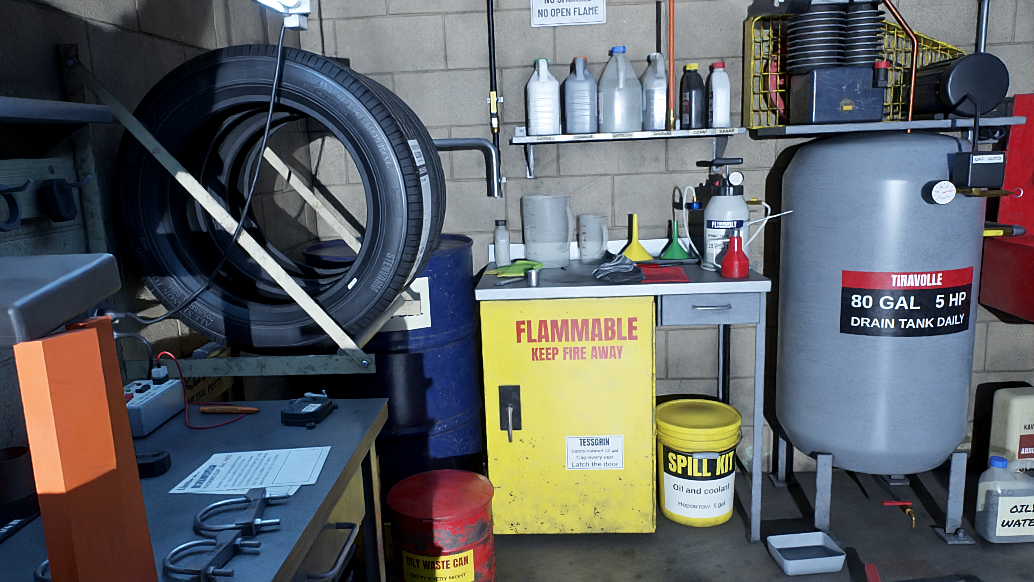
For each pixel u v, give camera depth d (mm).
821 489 2470
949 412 2335
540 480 2494
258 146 1845
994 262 2683
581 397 2430
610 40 2711
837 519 2621
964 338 2313
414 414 2391
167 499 1067
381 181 1444
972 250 2262
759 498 2462
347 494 1240
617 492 2488
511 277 2530
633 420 2436
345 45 2762
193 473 1149
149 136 1417
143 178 1468
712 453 2508
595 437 2454
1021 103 2531
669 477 2624
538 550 2501
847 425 2376
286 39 2630
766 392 2940
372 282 1489
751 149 2761
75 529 614
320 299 1524
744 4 2663
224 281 1710
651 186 2806
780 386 2617
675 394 2961
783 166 2768
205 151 1615
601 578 2325
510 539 2578
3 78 1261
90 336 654
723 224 2449
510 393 2435
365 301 1499
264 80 1413
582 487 2491
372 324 1675
